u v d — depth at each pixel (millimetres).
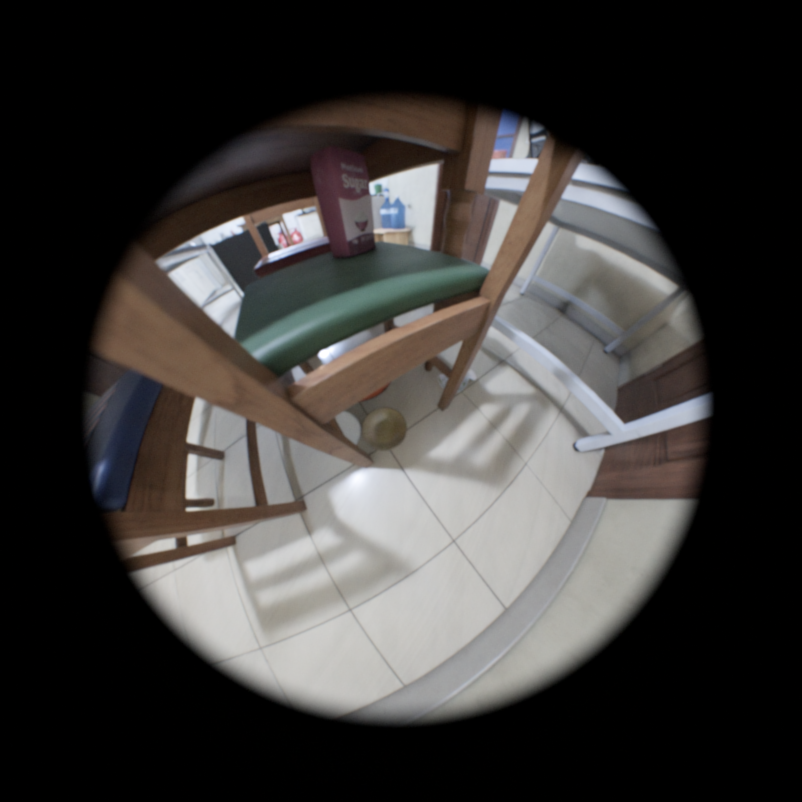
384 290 142
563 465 452
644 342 570
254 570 316
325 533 394
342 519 417
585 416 543
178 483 134
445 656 209
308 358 138
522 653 142
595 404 346
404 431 500
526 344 481
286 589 300
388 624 265
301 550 364
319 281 173
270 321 128
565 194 148
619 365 726
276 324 123
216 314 1382
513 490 433
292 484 465
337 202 147
